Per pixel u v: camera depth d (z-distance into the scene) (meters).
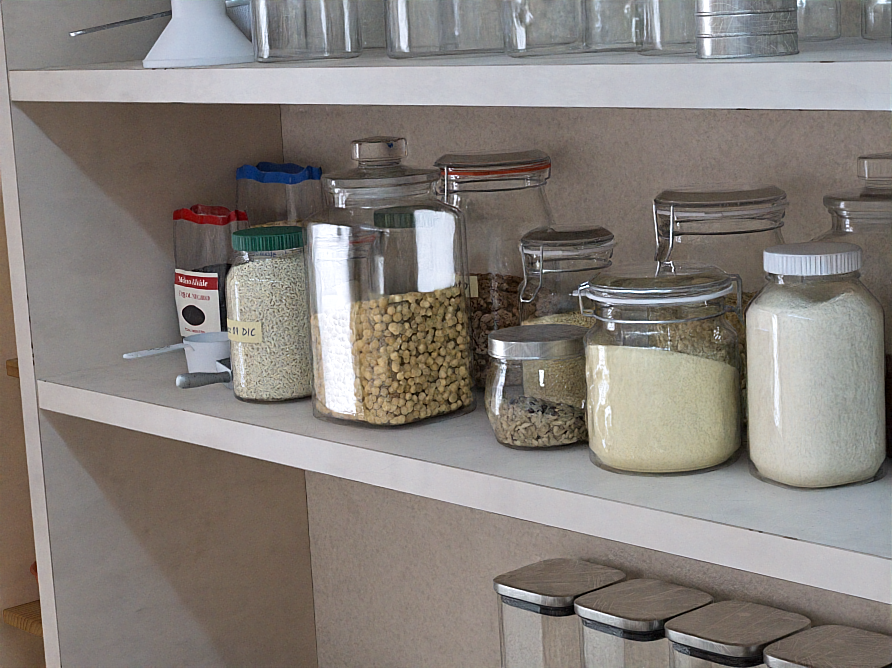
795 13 1.485
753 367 1.591
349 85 1.740
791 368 1.549
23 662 2.782
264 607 2.472
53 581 2.267
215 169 2.363
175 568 2.377
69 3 2.212
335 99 1.758
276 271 1.996
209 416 1.982
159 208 2.316
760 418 1.590
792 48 1.482
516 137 2.121
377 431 1.868
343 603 2.479
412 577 2.368
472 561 2.282
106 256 2.274
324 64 1.812
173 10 1.992
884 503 1.523
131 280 2.299
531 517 1.650
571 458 1.721
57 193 2.224
